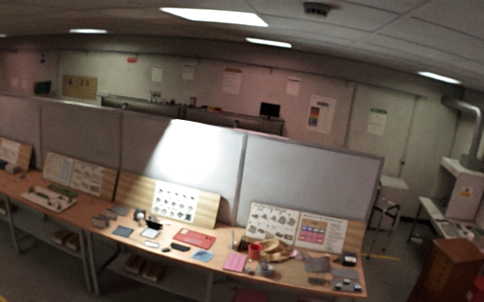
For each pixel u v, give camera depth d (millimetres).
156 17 2224
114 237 2464
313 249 2681
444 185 4236
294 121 5356
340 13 1144
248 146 2760
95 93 6040
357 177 2617
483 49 970
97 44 5792
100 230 2517
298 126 5361
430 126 4838
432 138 4875
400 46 1713
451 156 4788
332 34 1926
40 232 3246
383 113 4986
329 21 1411
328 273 2375
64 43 5958
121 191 3039
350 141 5226
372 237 4694
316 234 2710
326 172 2667
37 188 2940
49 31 4634
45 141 3278
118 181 3061
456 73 2384
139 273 2986
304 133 5368
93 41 5795
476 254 2416
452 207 3629
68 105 3076
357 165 2593
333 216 2747
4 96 3304
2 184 2858
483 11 547
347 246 2651
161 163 2984
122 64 5776
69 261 3188
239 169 2824
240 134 2746
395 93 4859
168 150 2935
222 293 2920
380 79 4864
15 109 3297
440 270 2506
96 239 3444
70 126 3136
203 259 2388
